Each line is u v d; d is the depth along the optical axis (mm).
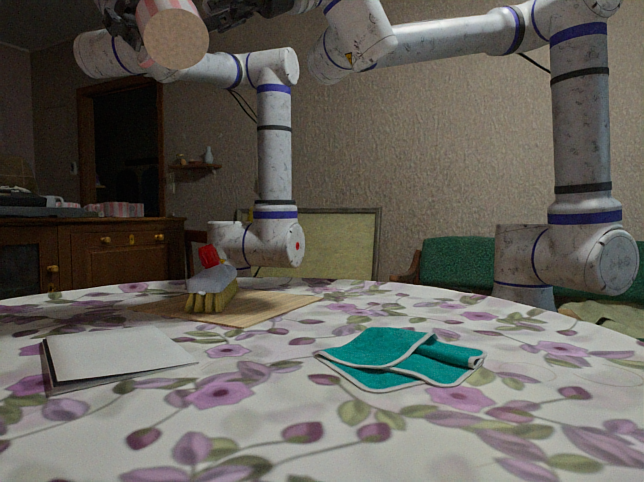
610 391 427
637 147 1927
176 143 3324
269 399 406
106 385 438
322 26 2655
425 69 2364
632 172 1942
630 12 1911
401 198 2474
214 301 778
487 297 854
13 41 4002
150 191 6424
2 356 526
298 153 2793
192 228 3294
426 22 962
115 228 1567
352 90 2583
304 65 2733
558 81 975
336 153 2659
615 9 917
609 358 526
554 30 972
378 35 753
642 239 1938
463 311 781
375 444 327
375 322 699
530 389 432
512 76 2157
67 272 1414
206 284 740
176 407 389
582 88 942
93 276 1498
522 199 2167
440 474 290
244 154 3008
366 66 789
